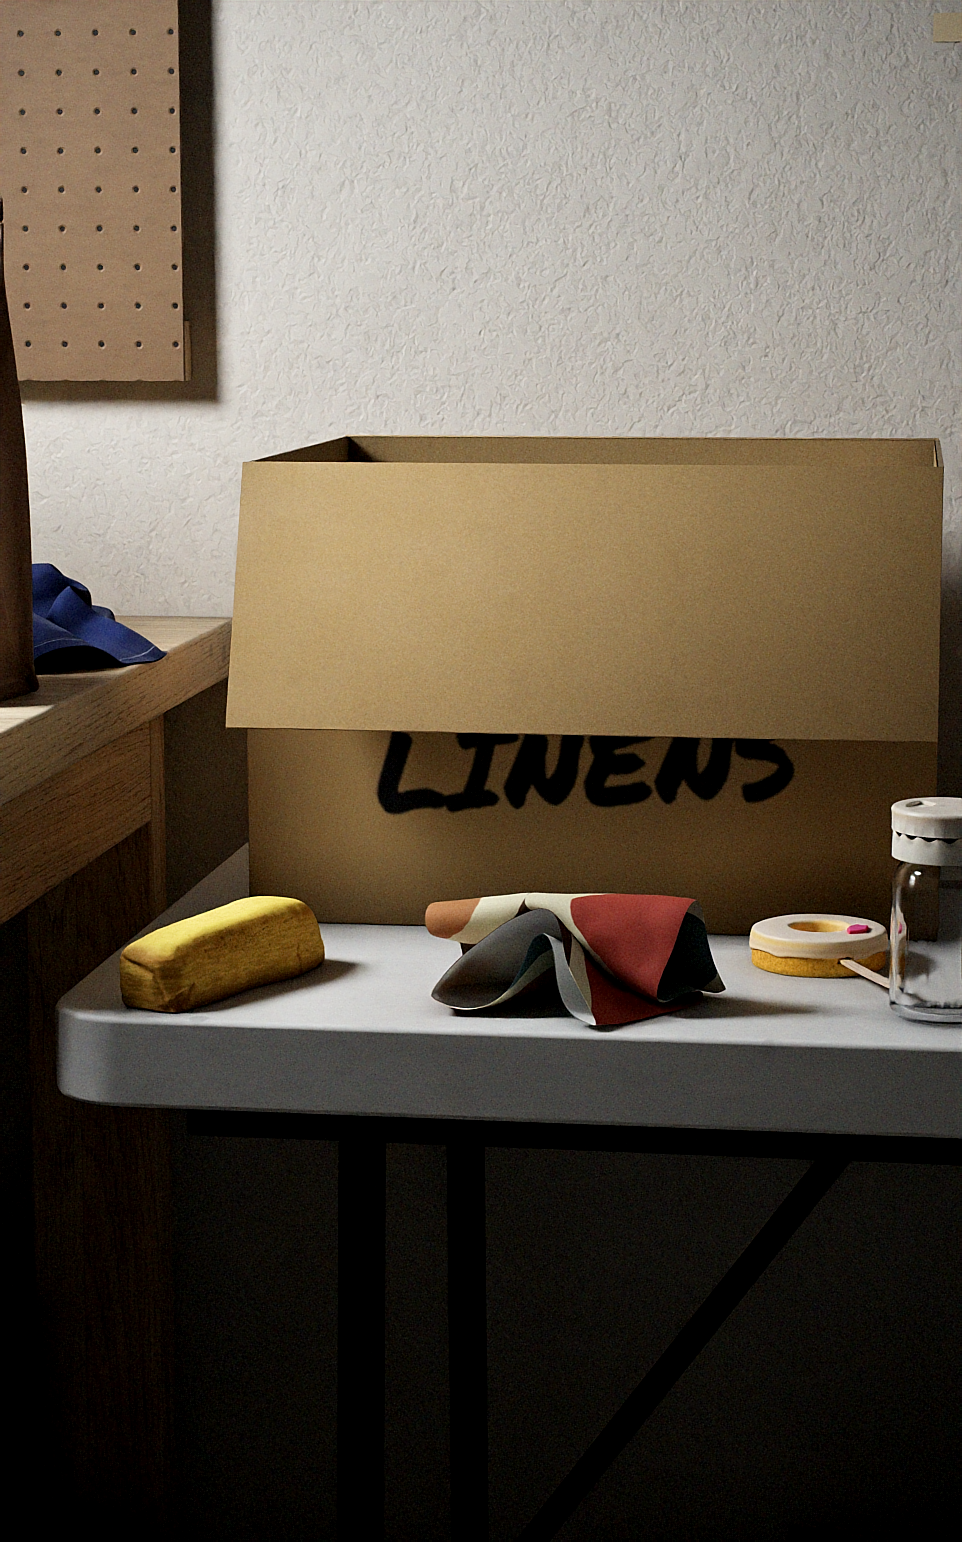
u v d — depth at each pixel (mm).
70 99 2006
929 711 1578
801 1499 2112
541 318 2010
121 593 2080
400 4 1992
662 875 1660
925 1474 2096
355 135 2009
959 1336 2077
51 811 1770
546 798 1662
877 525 1601
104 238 2017
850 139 1964
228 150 2023
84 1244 2060
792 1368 2098
